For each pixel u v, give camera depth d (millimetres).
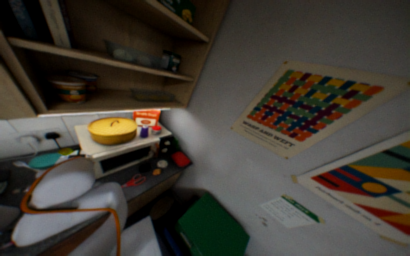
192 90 676
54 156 504
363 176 334
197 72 606
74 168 217
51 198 182
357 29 278
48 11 268
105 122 565
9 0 239
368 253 371
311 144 391
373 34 266
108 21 449
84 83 378
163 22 434
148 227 503
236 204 703
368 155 316
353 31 282
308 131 387
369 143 311
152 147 706
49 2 262
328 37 309
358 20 274
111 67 560
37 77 381
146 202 1025
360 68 290
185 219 631
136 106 529
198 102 685
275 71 404
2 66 228
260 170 540
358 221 366
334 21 296
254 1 391
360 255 386
